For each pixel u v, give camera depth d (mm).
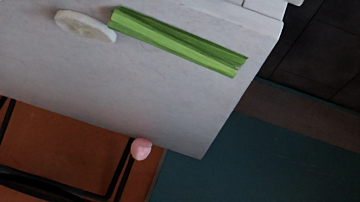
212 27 810
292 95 3169
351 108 3242
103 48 986
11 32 1030
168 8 792
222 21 786
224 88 1010
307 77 3019
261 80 3149
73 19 874
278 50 2821
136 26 844
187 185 2914
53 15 914
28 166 2810
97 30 890
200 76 988
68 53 1052
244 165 3008
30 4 899
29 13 932
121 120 1370
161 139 1433
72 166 2858
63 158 2857
